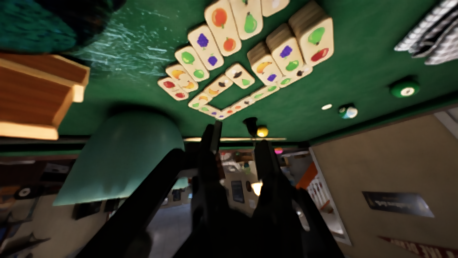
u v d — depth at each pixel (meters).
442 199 1.108
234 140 0.821
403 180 1.303
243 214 0.067
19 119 0.151
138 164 0.271
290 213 0.071
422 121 1.217
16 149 0.491
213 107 0.404
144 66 0.247
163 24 0.186
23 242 1.896
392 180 1.369
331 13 0.198
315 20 0.167
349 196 1.701
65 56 0.213
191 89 0.308
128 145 0.282
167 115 0.430
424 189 1.191
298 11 0.187
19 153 0.493
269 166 0.104
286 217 0.068
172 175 0.064
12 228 1.561
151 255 2.330
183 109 0.407
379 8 0.199
